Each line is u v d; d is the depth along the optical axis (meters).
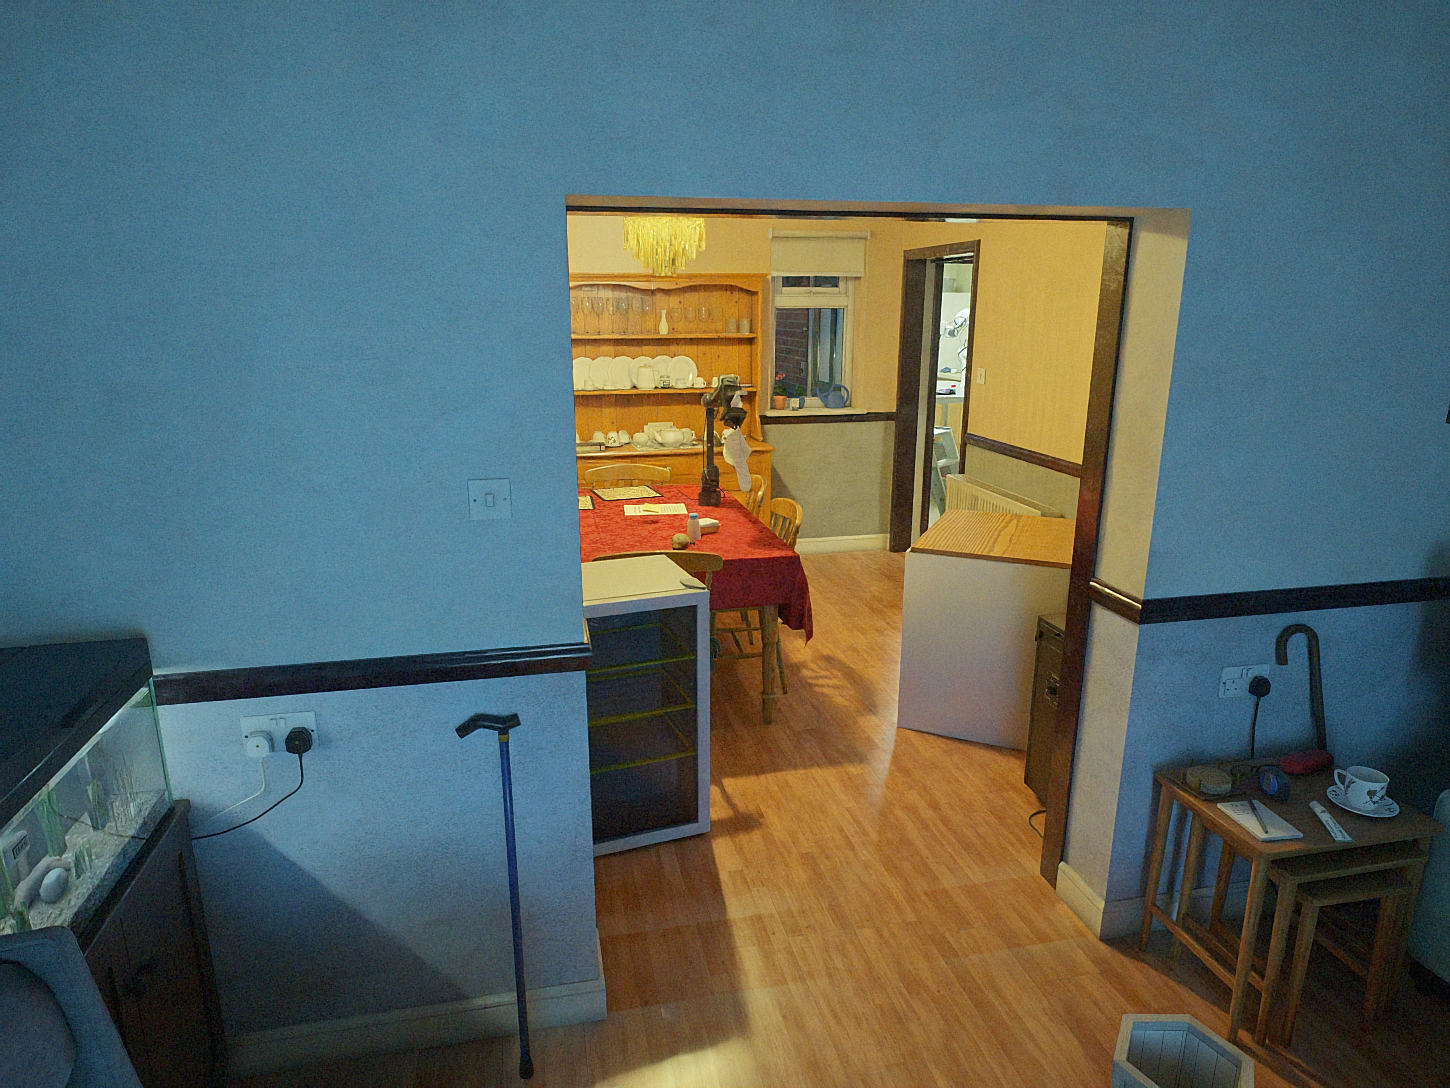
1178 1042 1.813
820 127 1.817
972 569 3.477
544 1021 2.194
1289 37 1.975
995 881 2.759
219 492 1.754
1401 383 2.265
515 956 2.027
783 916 2.603
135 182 1.597
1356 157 2.081
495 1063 2.100
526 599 1.936
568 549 1.927
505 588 1.920
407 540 1.852
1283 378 2.190
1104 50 1.897
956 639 3.570
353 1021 2.092
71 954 1.051
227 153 1.615
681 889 2.725
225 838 1.930
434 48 1.641
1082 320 4.123
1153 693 2.348
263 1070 2.070
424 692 1.941
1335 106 2.039
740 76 1.761
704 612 2.795
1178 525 2.233
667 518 4.204
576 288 5.604
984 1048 2.140
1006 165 1.915
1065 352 4.266
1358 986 2.332
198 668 1.830
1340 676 2.466
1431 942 2.176
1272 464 2.246
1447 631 2.505
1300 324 2.162
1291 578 2.347
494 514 1.867
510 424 1.837
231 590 1.805
